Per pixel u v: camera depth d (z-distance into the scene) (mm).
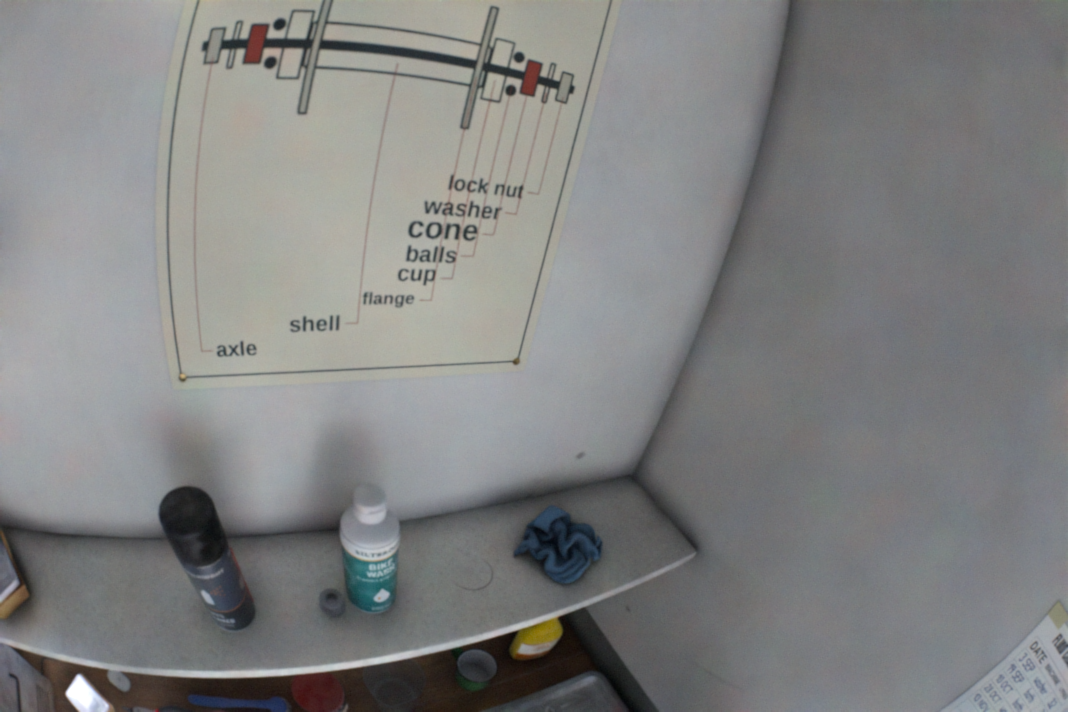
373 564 429
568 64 394
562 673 901
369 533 418
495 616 528
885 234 411
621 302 600
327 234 388
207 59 246
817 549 501
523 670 894
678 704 696
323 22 279
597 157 470
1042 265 207
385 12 297
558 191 472
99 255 276
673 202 550
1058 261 182
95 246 269
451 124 384
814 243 509
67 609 269
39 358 268
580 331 595
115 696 428
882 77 354
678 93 464
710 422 690
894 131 365
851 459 469
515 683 858
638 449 814
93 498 370
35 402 279
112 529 403
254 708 608
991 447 282
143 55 209
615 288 583
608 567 638
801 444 541
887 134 376
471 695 808
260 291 383
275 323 406
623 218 530
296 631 427
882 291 425
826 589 475
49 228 227
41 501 318
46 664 343
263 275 377
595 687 870
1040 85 127
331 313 430
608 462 790
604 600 925
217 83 264
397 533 440
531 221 477
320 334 436
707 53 446
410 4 301
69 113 189
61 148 200
